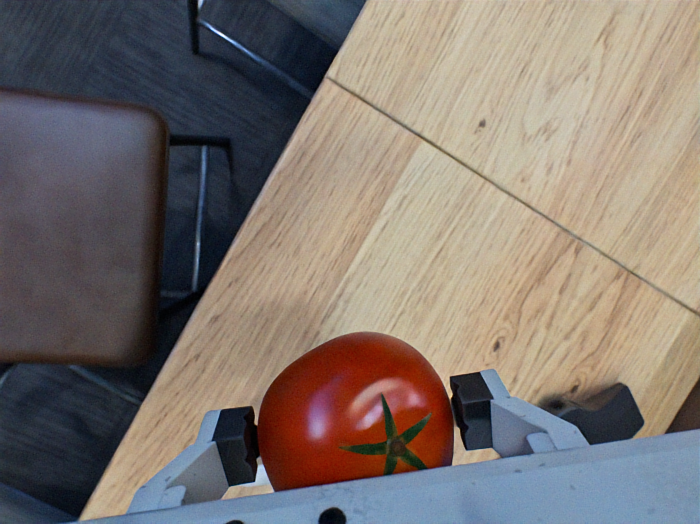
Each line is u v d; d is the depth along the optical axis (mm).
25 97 645
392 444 141
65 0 1282
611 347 487
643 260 480
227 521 106
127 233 685
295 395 143
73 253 672
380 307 440
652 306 489
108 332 698
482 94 429
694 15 453
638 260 479
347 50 404
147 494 127
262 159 1423
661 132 464
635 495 98
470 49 422
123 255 687
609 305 480
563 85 441
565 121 446
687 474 100
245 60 1377
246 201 1431
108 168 667
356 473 137
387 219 430
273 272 419
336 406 139
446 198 436
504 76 430
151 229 695
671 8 448
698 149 473
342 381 144
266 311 423
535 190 450
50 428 1426
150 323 717
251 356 426
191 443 428
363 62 408
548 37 432
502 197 445
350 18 696
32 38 1281
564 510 97
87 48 1306
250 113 1399
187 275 1432
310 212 418
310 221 419
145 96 1346
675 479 100
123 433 1464
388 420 143
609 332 484
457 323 455
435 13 412
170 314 909
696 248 488
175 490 126
